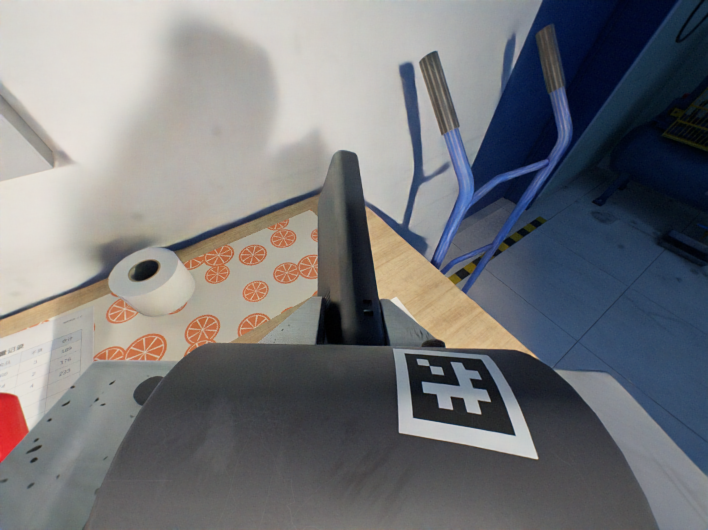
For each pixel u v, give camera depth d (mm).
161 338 411
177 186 474
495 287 1592
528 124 1540
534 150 1793
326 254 140
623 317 1485
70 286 482
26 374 376
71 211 411
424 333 100
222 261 506
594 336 1413
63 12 294
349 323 96
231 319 433
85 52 320
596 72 1414
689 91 1855
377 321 97
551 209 2041
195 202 512
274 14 396
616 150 1917
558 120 601
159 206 479
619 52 1323
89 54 322
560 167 1783
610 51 1345
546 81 587
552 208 2048
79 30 307
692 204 1746
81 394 58
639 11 1226
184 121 418
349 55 498
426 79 443
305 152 579
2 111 290
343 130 598
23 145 307
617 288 1603
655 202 2111
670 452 54
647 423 58
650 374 1299
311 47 453
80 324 422
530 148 1787
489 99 837
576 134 1590
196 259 507
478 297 1547
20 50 294
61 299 451
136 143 402
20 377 373
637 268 1700
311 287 473
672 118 1668
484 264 957
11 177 318
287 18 408
